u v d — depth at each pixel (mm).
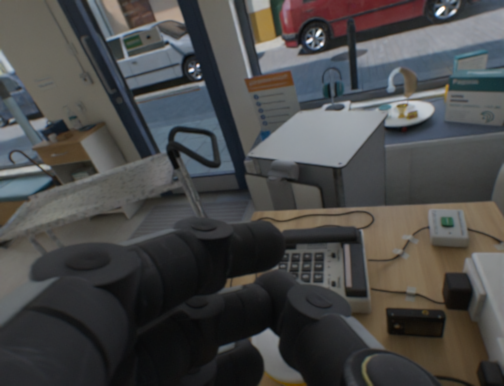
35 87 2632
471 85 1412
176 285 82
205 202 2737
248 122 2287
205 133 1398
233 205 2574
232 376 124
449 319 556
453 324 547
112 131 2704
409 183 1678
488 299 478
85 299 58
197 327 103
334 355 95
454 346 518
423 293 610
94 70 2370
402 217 793
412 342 541
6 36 2393
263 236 112
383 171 1394
